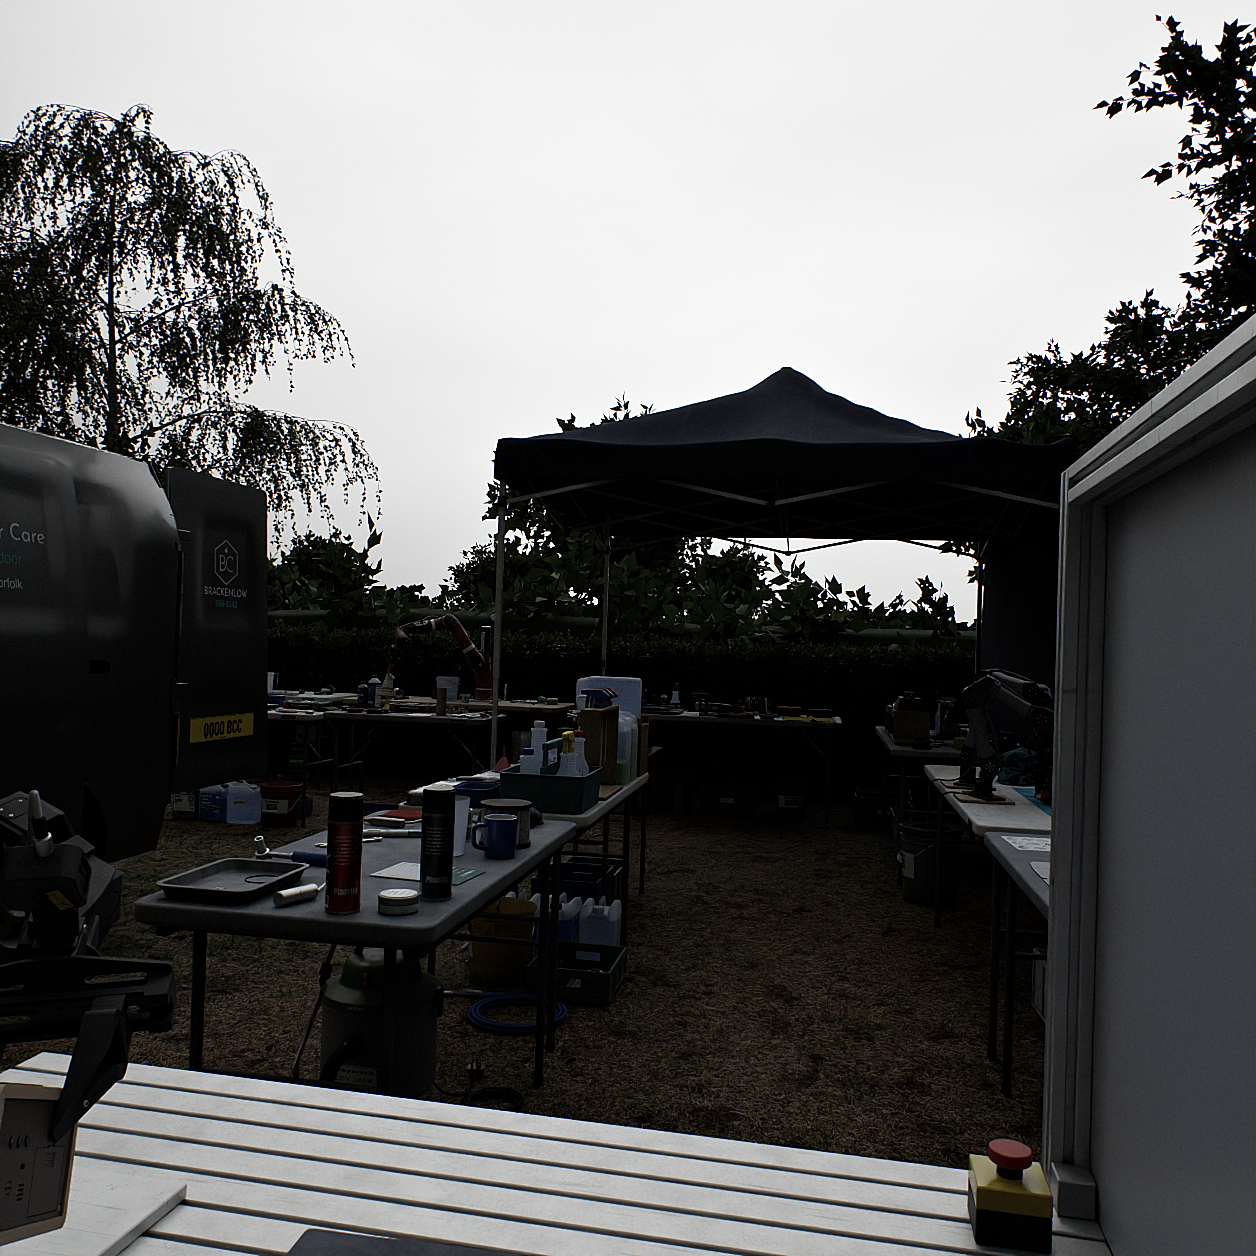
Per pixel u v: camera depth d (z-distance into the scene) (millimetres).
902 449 5535
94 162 18138
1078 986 1102
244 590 5315
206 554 5010
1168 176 15811
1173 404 763
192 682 4876
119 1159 1116
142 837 4401
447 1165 1122
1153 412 800
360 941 1959
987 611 8110
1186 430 732
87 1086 681
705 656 9127
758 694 9052
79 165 17765
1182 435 749
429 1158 1136
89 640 4019
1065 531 1114
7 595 3547
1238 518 731
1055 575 5748
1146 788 932
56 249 16846
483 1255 959
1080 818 1110
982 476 5470
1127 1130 959
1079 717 1112
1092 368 18694
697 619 14115
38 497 3746
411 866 2431
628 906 5170
